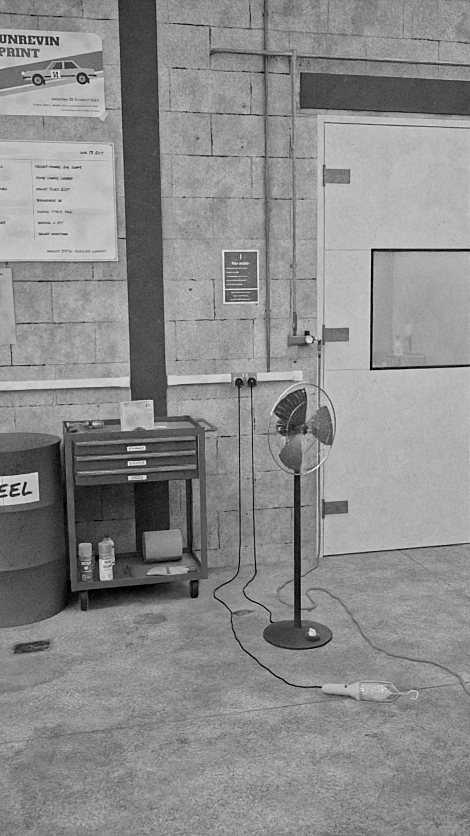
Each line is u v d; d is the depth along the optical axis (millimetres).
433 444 5003
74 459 3990
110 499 4591
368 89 4576
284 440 4778
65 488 4524
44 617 4025
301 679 3357
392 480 4974
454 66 4691
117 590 4425
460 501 5102
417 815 2462
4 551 3888
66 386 4415
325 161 4595
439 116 4709
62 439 4481
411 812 2477
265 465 4774
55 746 2874
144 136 4344
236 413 4689
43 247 4300
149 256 4440
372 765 2730
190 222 4473
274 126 4503
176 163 4411
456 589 4369
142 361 4513
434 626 3880
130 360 4497
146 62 4293
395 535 5032
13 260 4275
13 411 4400
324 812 2483
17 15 4125
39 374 4404
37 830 2417
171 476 4097
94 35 4219
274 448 4771
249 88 4442
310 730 2958
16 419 4409
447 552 5007
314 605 4132
